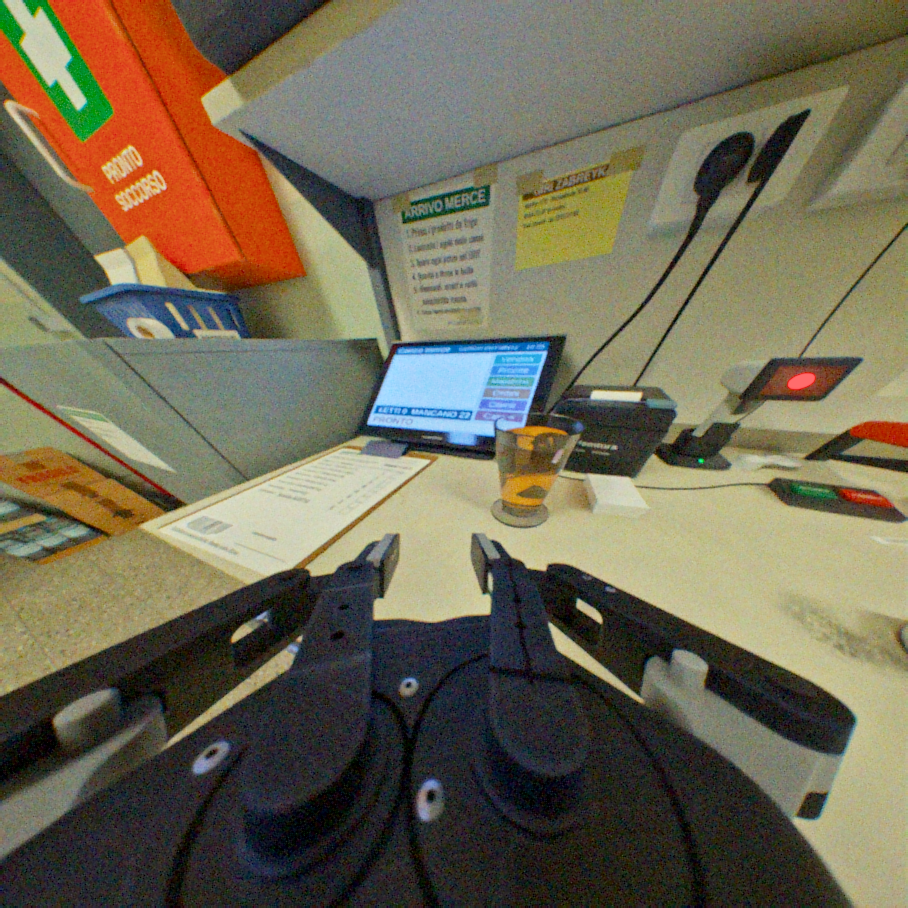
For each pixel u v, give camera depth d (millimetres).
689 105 245
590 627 74
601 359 425
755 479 341
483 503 309
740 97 233
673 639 50
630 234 316
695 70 216
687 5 173
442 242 393
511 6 171
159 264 461
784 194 236
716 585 197
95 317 1094
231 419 377
